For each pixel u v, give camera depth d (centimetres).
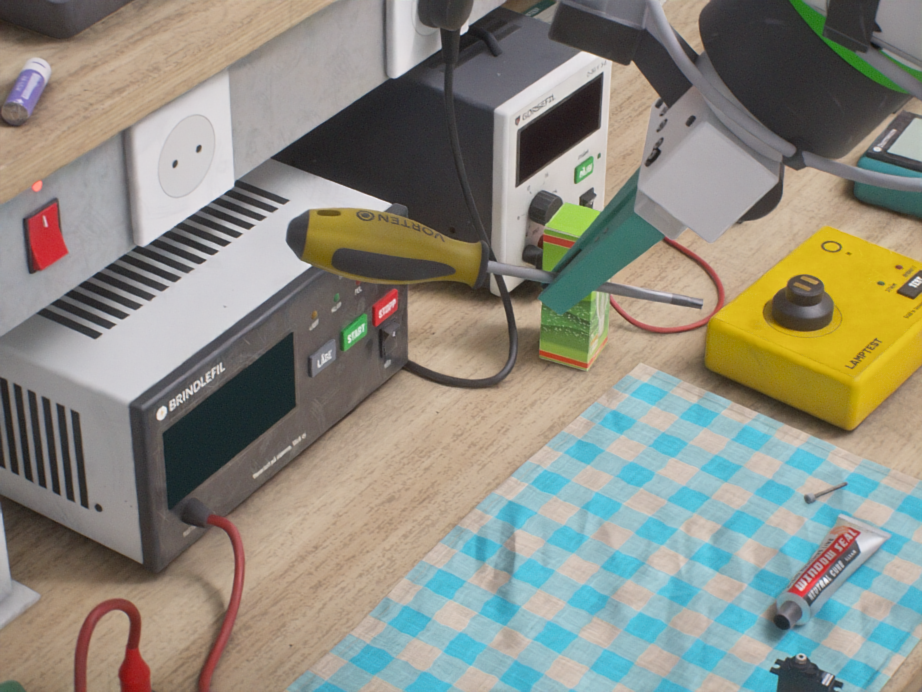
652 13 104.7
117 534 141.8
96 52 127.9
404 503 148.4
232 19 131.2
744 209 111.1
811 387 154.1
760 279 161.4
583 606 140.3
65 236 127.1
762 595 141.3
